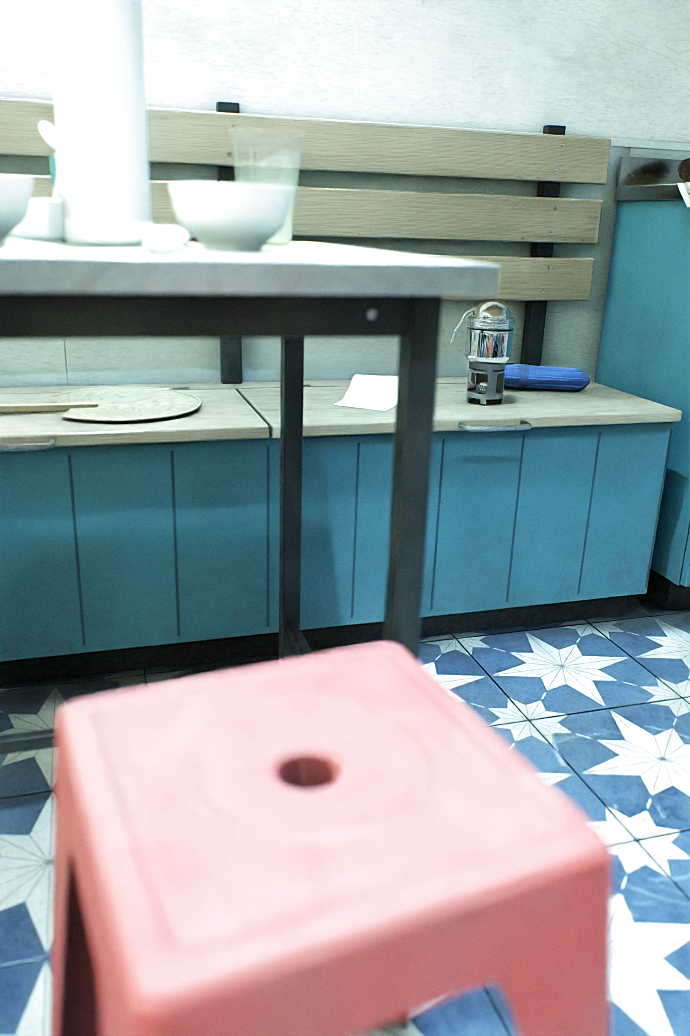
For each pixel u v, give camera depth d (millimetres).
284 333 739
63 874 583
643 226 1798
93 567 1415
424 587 1613
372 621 1605
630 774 1284
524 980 468
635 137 1855
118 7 764
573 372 1756
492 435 1549
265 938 405
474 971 450
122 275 649
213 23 1552
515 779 529
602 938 488
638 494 1685
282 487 1324
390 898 431
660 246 1750
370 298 751
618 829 1165
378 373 1859
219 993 384
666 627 1763
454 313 1864
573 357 1983
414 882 443
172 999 377
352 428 1445
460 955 443
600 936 487
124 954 398
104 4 757
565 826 488
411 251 1792
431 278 720
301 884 440
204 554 1464
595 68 1780
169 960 391
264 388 1706
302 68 1619
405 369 784
